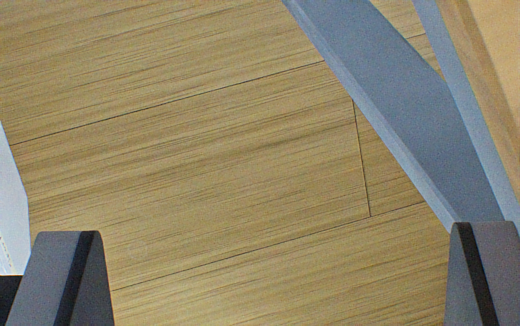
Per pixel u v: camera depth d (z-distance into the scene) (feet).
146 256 3.493
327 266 3.683
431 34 0.643
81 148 3.251
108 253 3.454
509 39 0.521
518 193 0.616
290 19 3.203
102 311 0.401
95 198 3.346
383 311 3.840
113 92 3.186
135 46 3.131
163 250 3.497
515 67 0.530
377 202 3.601
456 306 0.389
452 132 1.124
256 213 3.510
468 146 1.092
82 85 3.152
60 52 3.087
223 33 3.176
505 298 0.344
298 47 3.254
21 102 3.133
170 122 3.278
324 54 1.497
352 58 1.345
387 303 3.826
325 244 3.636
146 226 3.438
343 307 3.788
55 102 3.158
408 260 3.753
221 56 3.210
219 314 3.677
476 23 0.513
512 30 0.519
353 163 3.503
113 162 3.299
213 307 3.656
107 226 3.405
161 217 3.435
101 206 3.364
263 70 3.265
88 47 3.099
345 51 1.368
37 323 0.342
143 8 3.080
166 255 3.509
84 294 0.368
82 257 0.375
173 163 3.349
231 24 3.168
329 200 3.552
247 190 3.460
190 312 3.644
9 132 3.171
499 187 0.697
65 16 3.038
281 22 3.201
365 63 1.321
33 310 0.349
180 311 3.633
